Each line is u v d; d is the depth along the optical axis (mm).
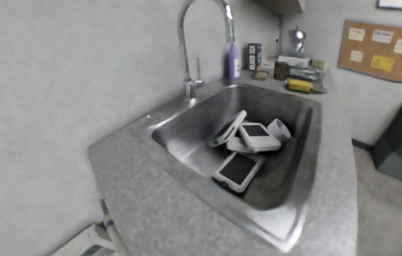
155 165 277
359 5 625
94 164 289
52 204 275
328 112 368
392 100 747
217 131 635
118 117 410
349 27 783
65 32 209
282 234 139
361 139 1147
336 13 806
